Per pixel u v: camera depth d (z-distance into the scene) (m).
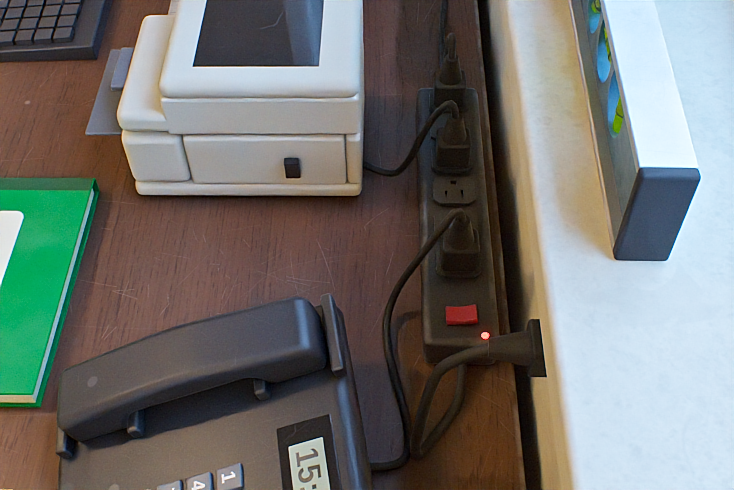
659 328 0.375
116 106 0.738
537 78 0.476
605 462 0.338
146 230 0.744
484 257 0.677
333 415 0.550
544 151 0.441
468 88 0.799
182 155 0.722
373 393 0.642
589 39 0.484
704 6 0.511
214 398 0.584
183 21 0.708
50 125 0.826
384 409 0.634
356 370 0.655
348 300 0.694
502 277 0.706
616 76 0.397
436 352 0.639
